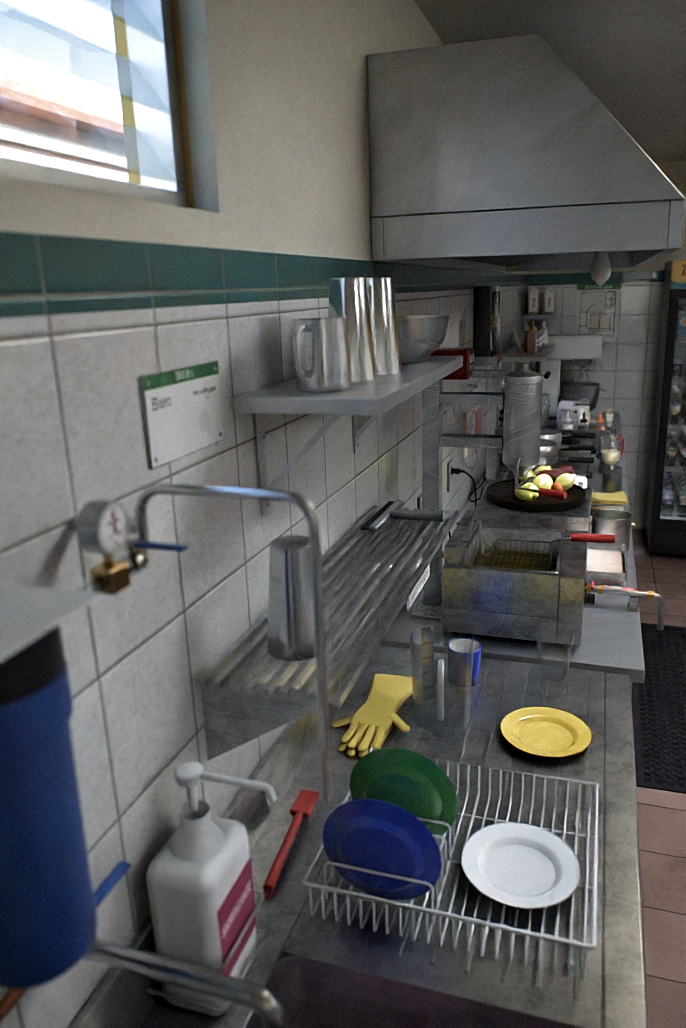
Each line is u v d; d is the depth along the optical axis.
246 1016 1.004
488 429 3.949
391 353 1.396
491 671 1.889
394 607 1.308
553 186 1.654
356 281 1.276
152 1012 1.013
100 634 0.891
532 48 1.592
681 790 2.782
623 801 1.399
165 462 0.994
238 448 1.207
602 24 2.290
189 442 1.050
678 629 4.073
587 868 1.223
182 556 1.060
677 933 2.176
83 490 0.846
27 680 0.576
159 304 0.968
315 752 1.580
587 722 1.653
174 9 1.042
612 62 2.694
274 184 1.276
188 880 0.940
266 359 1.288
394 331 1.395
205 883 0.937
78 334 0.822
